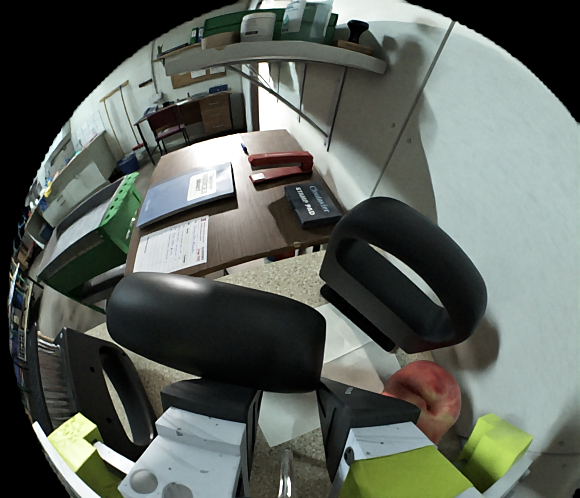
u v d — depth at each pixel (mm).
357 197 278
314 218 265
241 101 1552
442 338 120
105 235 351
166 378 154
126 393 116
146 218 224
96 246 357
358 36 60
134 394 120
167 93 844
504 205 88
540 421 74
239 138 357
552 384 69
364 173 236
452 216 140
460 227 137
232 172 306
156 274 59
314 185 295
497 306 122
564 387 56
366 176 235
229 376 54
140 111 813
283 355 59
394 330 157
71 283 376
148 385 145
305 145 381
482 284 85
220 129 1559
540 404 78
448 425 116
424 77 74
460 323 95
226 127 1571
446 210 144
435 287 93
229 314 55
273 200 289
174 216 248
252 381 56
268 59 101
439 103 85
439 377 129
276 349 58
